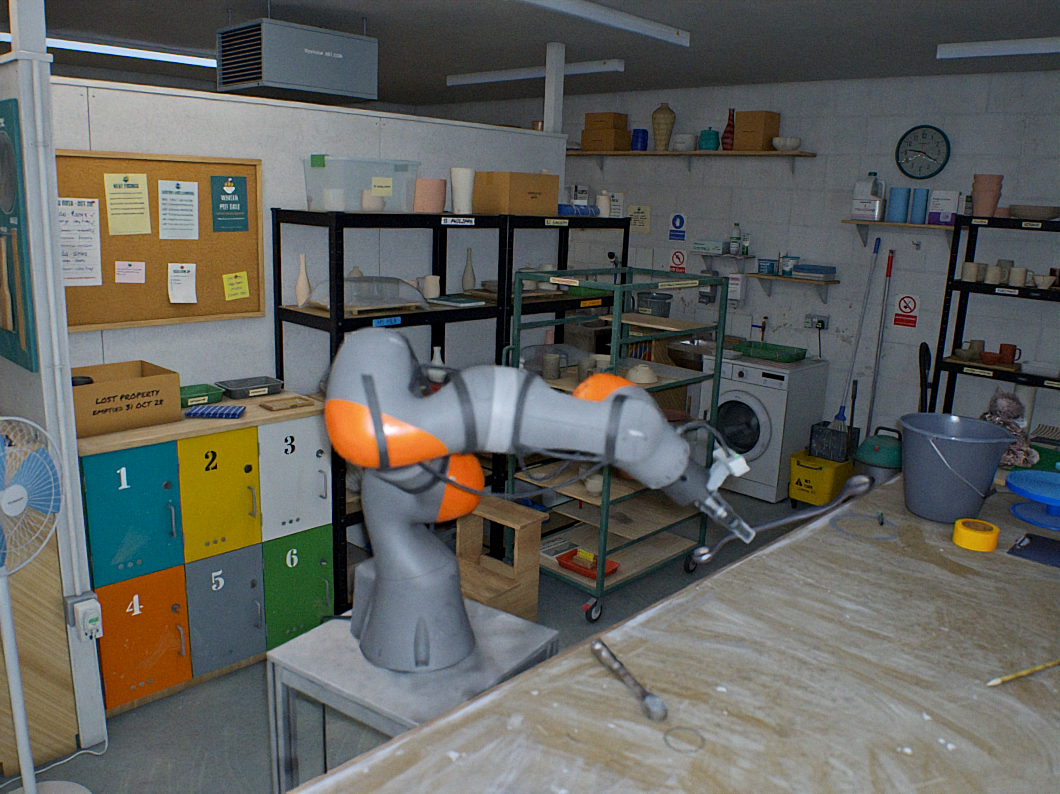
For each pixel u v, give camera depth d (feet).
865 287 17.210
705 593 6.408
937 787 4.275
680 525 15.890
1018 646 5.742
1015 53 12.149
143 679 9.353
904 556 7.232
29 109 7.355
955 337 15.610
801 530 7.745
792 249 18.197
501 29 13.548
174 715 9.468
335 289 10.287
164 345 10.411
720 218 19.299
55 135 9.070
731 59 15.336
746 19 11.981
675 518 13.390
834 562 7.060
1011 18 10.866
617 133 20.233
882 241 16.839
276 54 11.936
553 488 4.441
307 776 8.589
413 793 4.111
